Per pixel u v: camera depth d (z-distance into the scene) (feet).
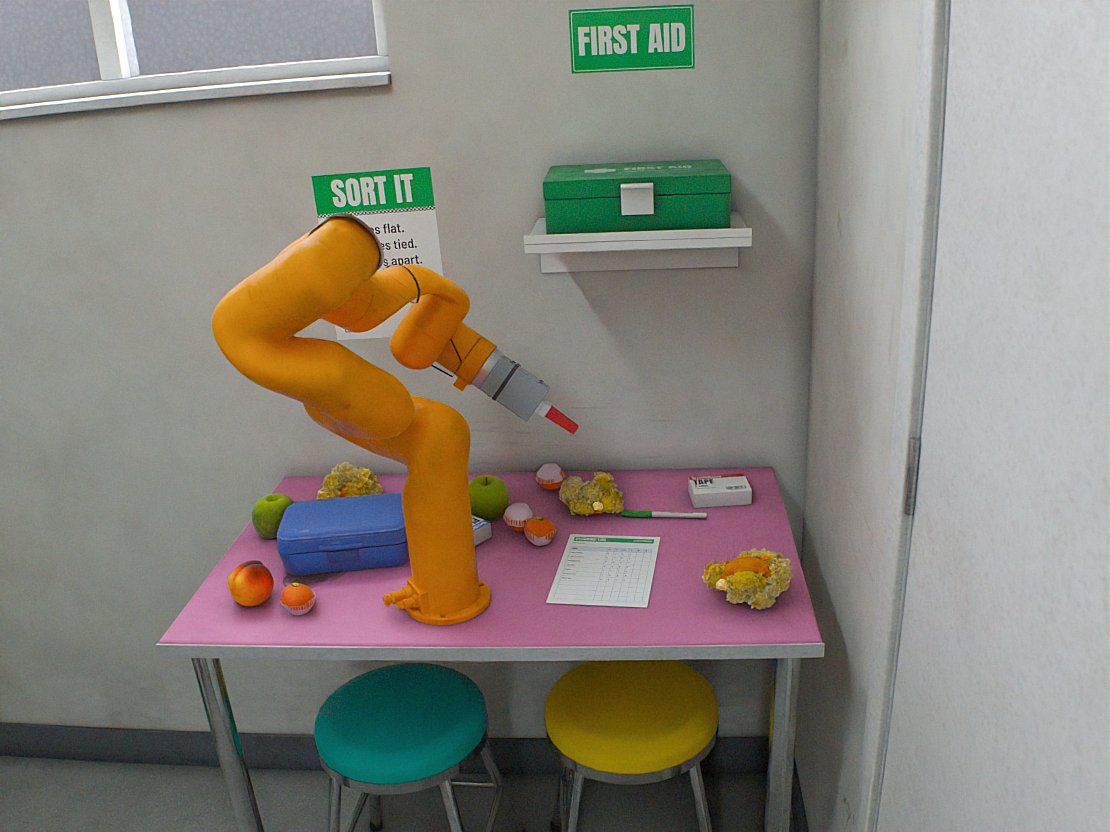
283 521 5.129
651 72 5.177
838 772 4.990
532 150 5.379
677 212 4.820
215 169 5.522
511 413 5.998
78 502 6.452
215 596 4.912
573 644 4.402
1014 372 2.480
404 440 4.302
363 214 5.573
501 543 5.292
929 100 3.002
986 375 2.699
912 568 3.543
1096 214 1.963
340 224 3.859
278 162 5.486
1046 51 2.166
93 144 5.501
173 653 4.560
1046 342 2.262
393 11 5.132
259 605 4.817
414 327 4.716
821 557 5.487
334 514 5.163
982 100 2.627
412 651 4.458
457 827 5.342
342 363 3.820
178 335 5.935
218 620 4.703
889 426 3.837
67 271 5.815
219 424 6.153
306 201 5.565
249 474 6.279
